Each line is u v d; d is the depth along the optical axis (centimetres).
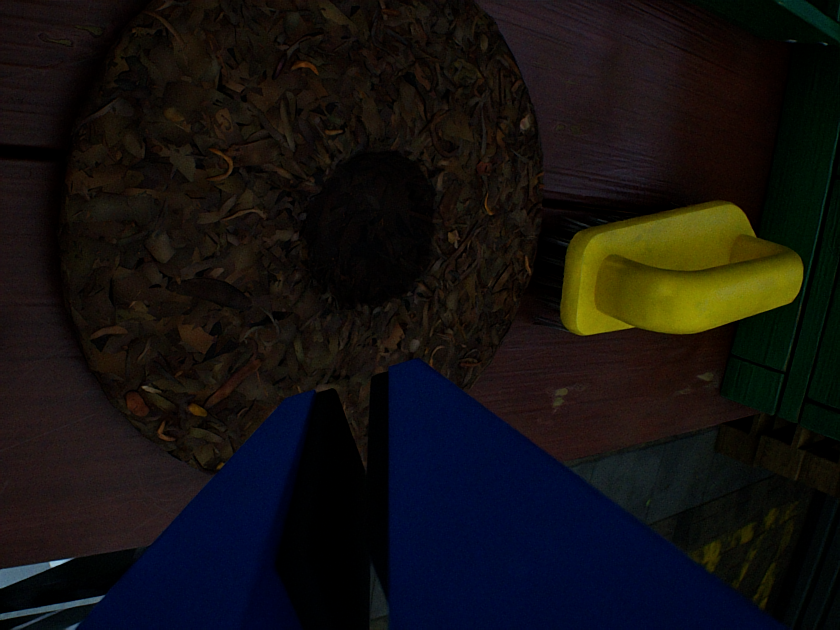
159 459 26.3
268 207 23.7
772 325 47.9
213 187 22.6
